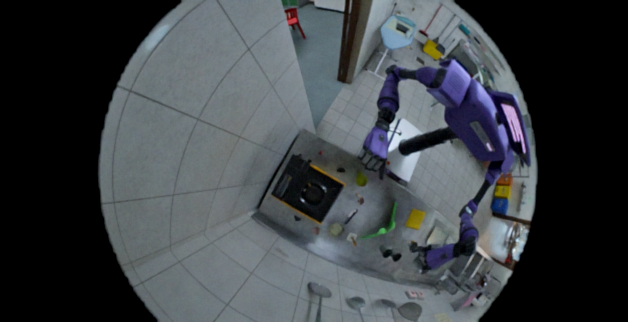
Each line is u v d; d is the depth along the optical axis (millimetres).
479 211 1641
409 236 875
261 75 343
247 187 691
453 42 1027
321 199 872
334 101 1820
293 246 801
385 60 1785
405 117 1769
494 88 756
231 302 246
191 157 266
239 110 358
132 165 94
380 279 792
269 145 692
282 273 524
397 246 887
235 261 434
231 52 196
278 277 486
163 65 77
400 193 892
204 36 109
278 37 274
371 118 1795
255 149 582
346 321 346
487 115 276
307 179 840
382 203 898
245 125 428
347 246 906
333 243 911
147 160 133
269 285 415
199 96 202
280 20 221
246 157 544
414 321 316
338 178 914
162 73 86
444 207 1717
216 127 307
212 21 93
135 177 106
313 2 1829
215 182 414
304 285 507
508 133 189
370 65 1798
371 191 903
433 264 474
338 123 1815
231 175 498
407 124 1496
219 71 208
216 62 183
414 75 600
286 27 260
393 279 813
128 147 75
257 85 359
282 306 338
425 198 1742
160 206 194
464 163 1695
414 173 1757
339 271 744
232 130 379
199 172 317
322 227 916
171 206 236
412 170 1593
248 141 499
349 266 820
